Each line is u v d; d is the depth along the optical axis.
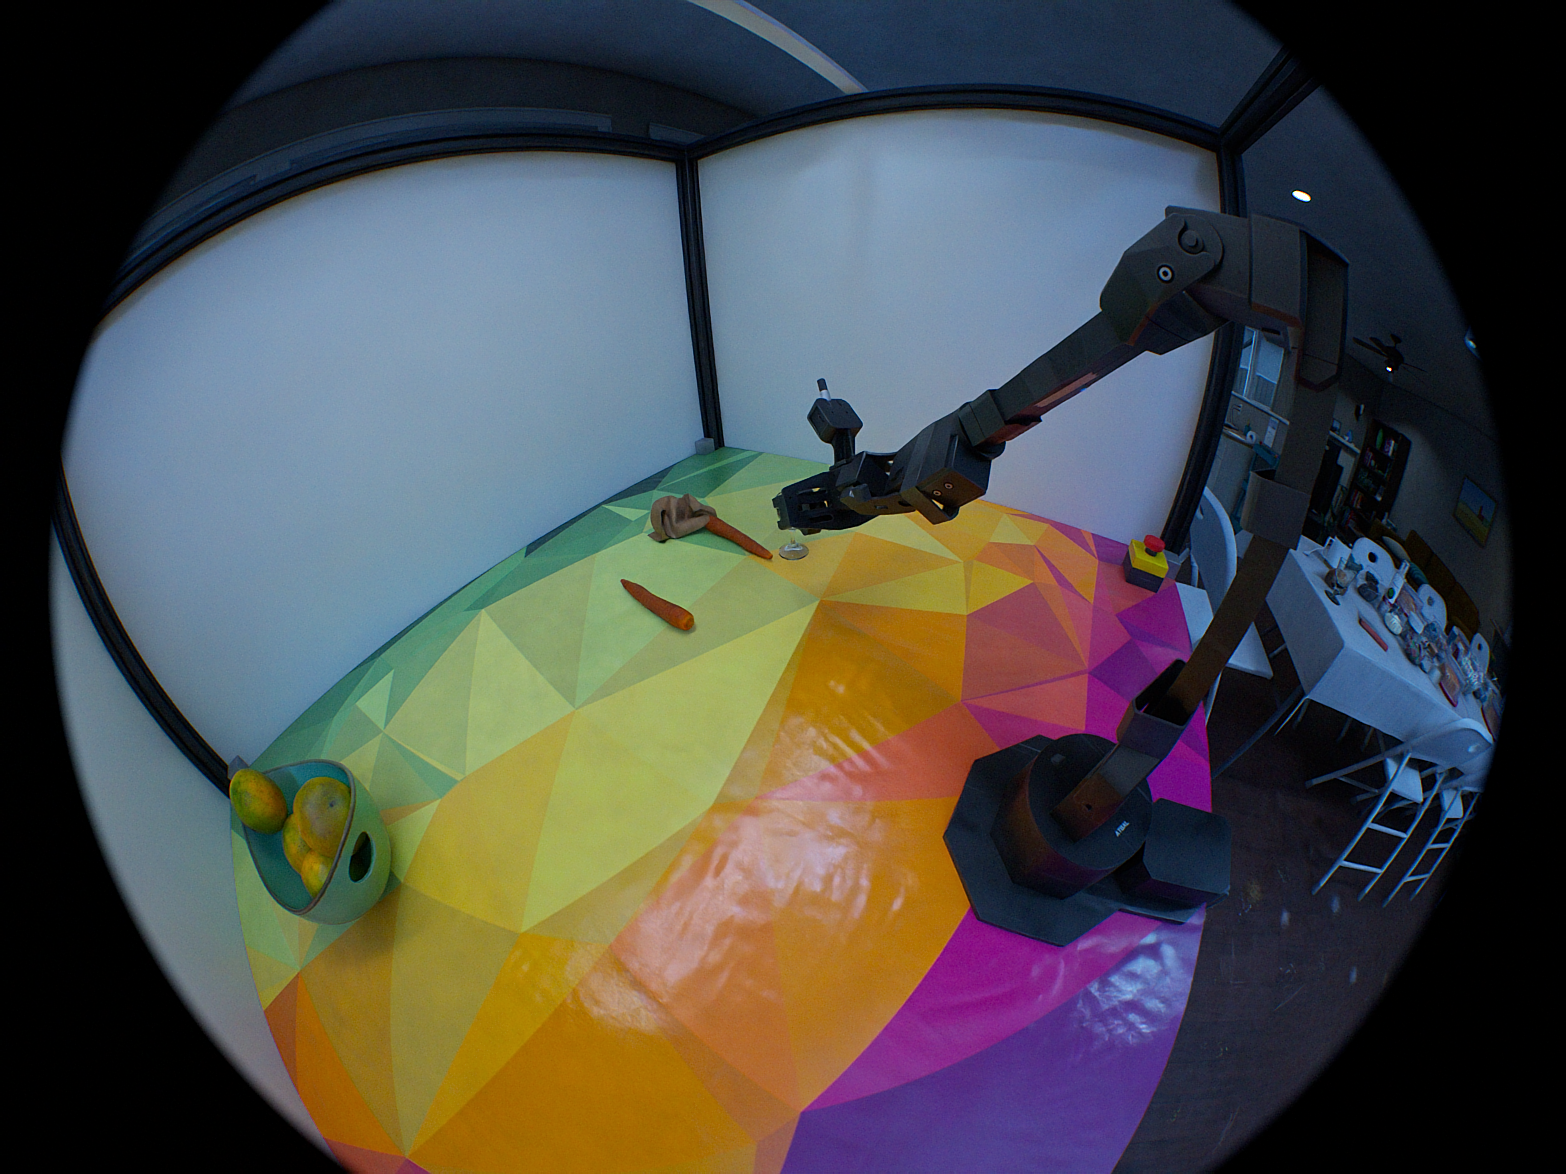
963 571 0.616
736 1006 0.203
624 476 0.933
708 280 0.865
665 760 0.391
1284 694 0.953
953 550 0.664
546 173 0.461
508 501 0.702
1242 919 0.411
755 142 0.585
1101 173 0.322
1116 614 0.507
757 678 0.475
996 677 0.447
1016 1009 0.169
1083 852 0.206
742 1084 0.147
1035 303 0.540
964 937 0.232
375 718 0.403
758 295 0.826
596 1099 0.119
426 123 0.406
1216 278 0.069
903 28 0.548
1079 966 0.181
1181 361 0.427
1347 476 1.802
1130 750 0.176
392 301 0.370
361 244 0.271
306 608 0.385
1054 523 0.726
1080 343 0.160
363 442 0.422
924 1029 0.174
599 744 0.405
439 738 0.393
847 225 0.632
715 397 1.045
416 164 0.260
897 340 0.728
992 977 0.198
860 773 0.370
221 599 0.230
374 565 0.493
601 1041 0.165
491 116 0.560
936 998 0.194
